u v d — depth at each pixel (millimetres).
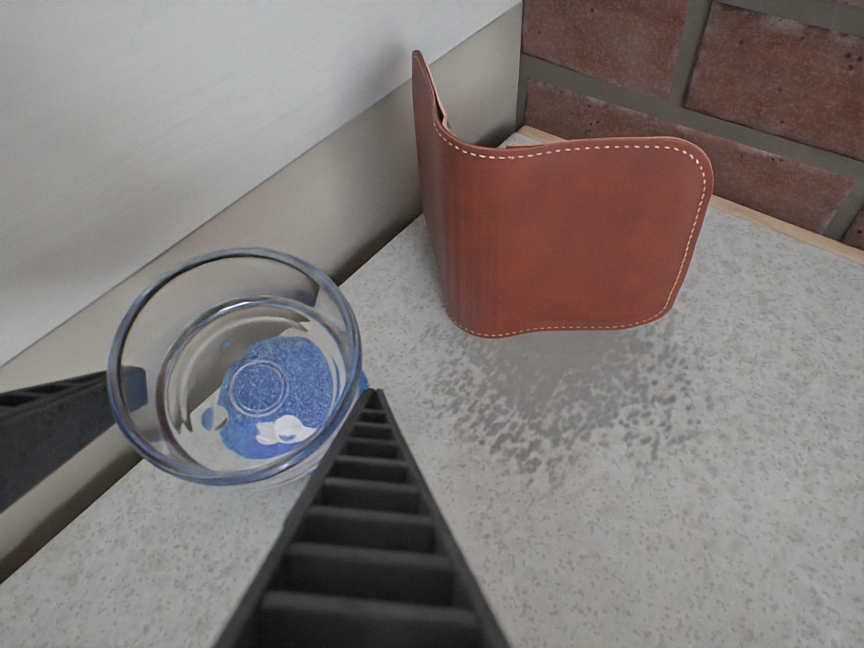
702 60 331
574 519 243
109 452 278
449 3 297
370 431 126
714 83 335
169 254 254
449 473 258
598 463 257
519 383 284
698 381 280
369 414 137
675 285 268
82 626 228
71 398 132
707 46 325
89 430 140
